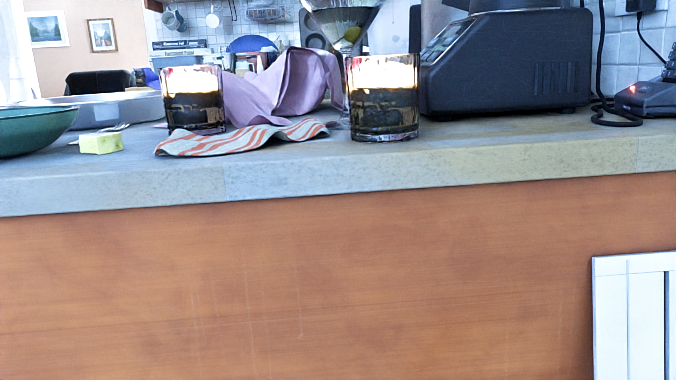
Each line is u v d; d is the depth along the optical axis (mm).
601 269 534
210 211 500
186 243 507
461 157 493
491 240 528
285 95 866
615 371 546
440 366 561
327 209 508
